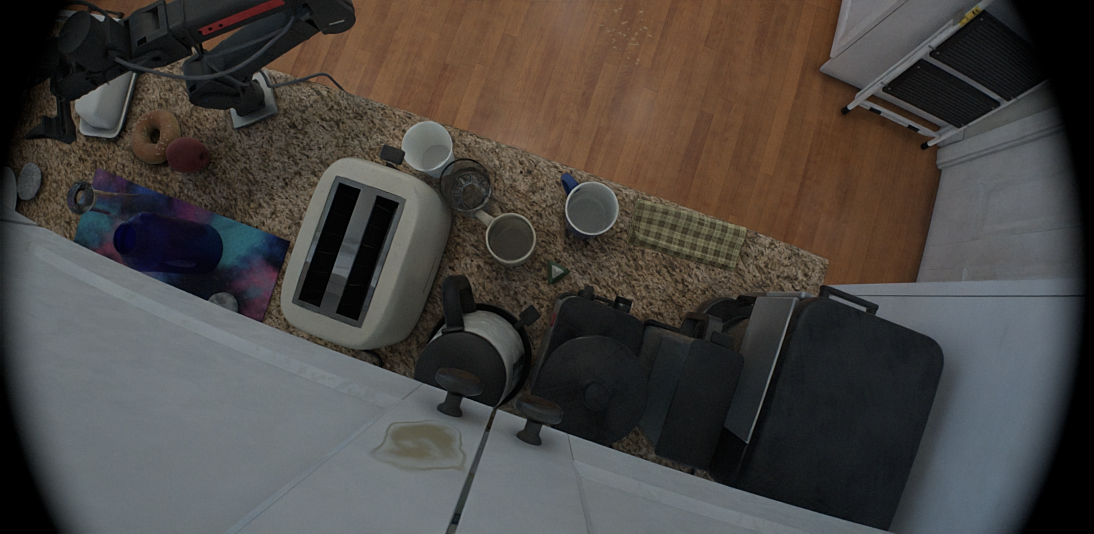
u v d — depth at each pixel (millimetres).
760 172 1753
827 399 477
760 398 506
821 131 1760
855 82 1743
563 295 803
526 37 1768
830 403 477
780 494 473
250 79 723
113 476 131
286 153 828
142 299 303
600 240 825
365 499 171
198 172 826
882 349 479
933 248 1684
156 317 294
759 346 548
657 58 1767
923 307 574
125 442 152
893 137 1761
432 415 293
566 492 245
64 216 823
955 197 1634
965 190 1589
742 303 727
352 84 1759
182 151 763
